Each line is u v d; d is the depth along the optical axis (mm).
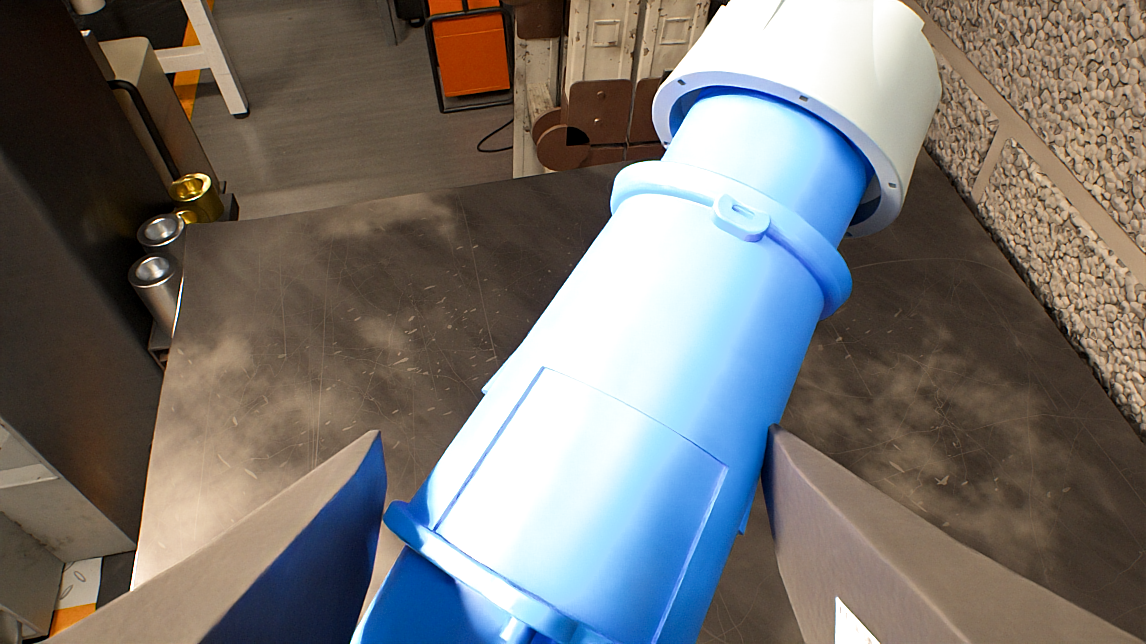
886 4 129
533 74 1122
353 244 489
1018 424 389
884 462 379
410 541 110
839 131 130
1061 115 432
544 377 118
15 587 1338
